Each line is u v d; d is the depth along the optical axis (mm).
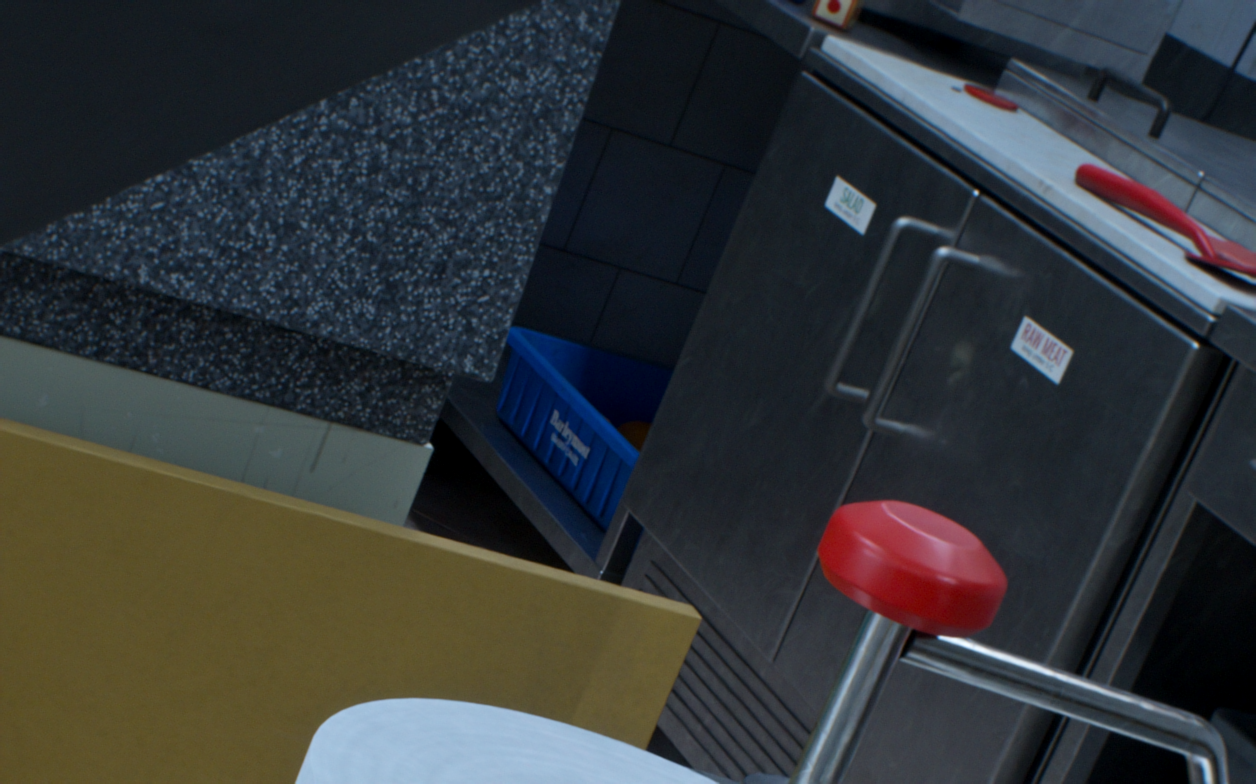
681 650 1887
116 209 1706
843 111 3737
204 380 1812
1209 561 3209
